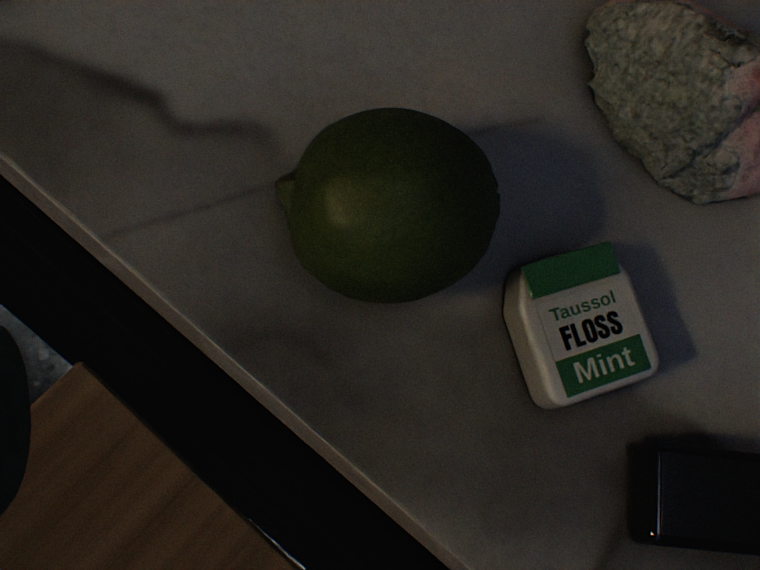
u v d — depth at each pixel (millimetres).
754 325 358
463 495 308
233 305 300
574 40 364
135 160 302
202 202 305
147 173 302
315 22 333
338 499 513
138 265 294
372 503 476
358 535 574
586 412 328
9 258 667
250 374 297
